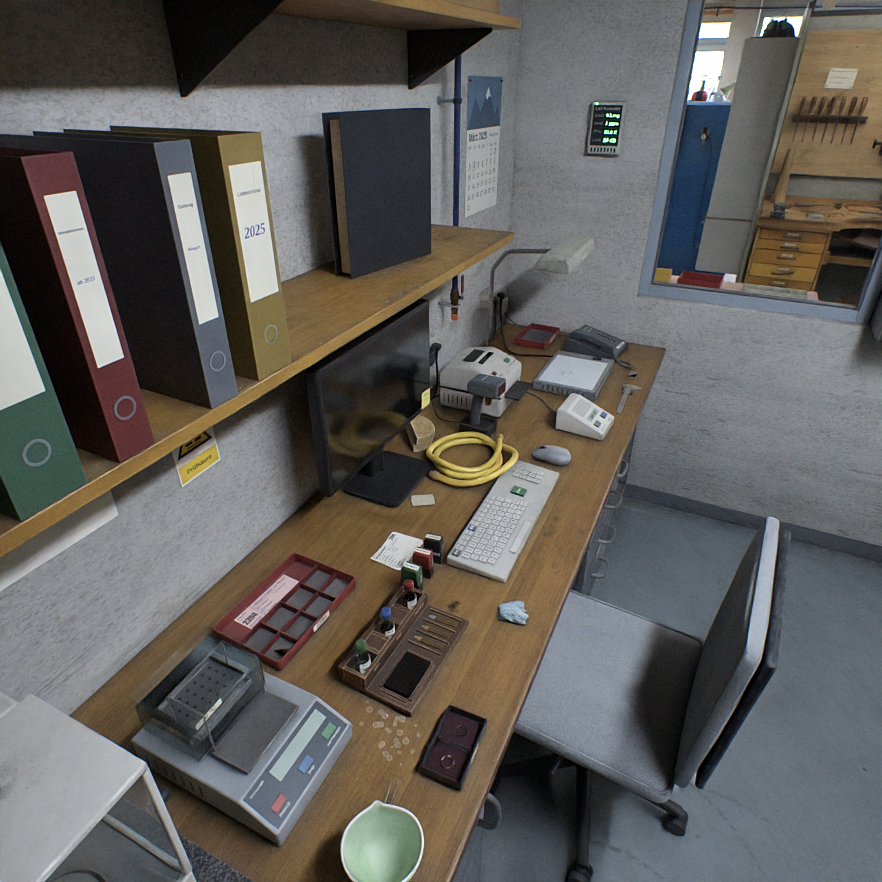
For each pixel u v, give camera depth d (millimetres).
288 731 936
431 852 853
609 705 1376
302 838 869
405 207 1365
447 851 854
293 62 1180
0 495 585
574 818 1608
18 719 651
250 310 817
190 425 762
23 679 950
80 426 684
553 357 2271
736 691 1027
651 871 1501
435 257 1462
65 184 558
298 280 1298
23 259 586
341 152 1185
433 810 902
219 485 1259
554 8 2077
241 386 852
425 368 1697
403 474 1641
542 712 1364
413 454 1754
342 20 1236
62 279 576
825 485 2421
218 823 887
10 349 547
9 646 917
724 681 1052
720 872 1499
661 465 2697
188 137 723
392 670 1090
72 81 817
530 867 1509
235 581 1313
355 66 1356
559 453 1693
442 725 1010
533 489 1575
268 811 851
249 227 780
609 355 2304
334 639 1177
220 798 866
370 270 1338
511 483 1590
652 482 2756
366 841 838
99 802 577
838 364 2200
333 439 1340
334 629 1198
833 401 2265
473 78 1894
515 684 1089
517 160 2363
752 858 1525
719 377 2408
